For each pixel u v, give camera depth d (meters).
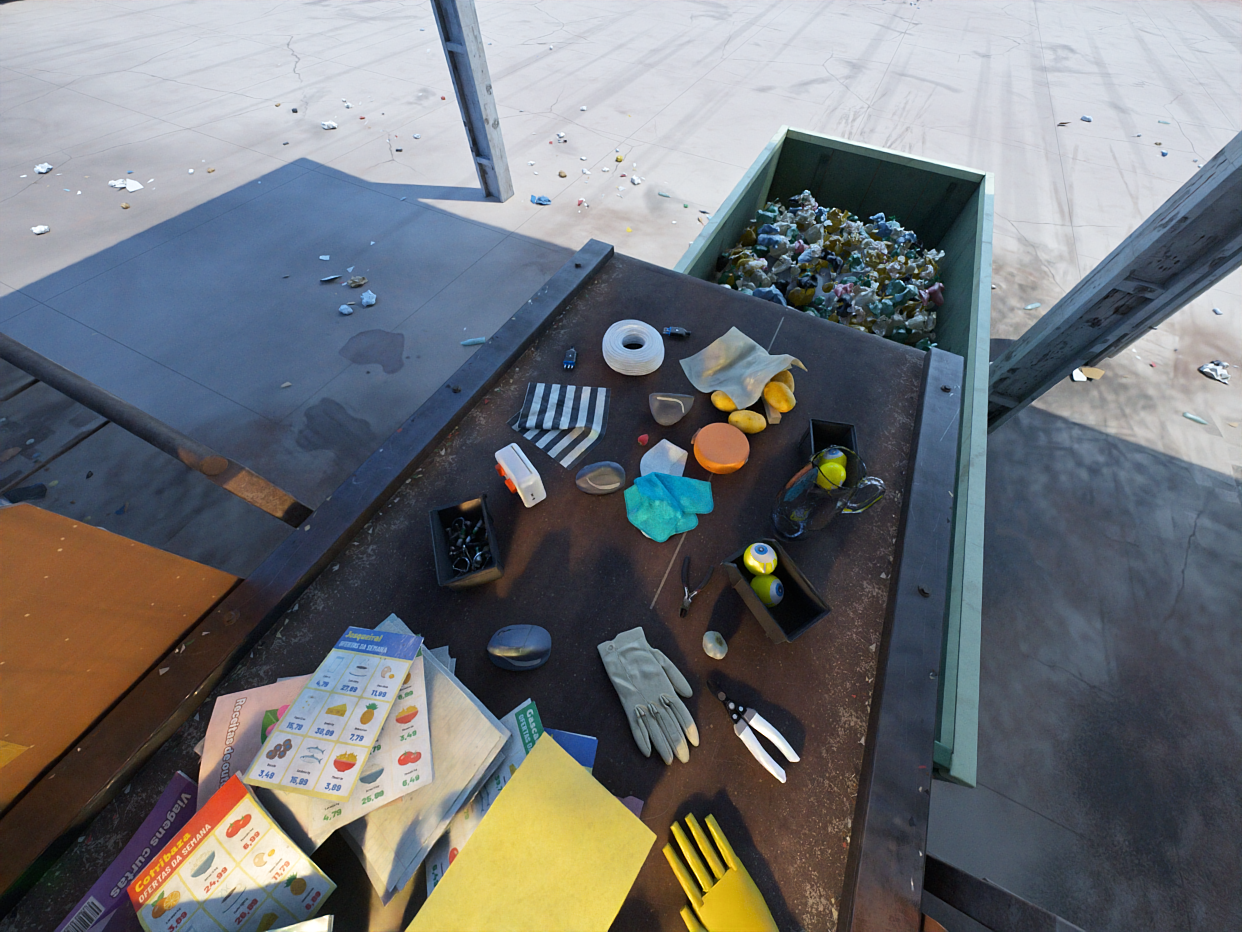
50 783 0.591
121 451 1.870
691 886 0.572
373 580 0.793
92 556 0.559
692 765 0.660
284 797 0.546
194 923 0.488
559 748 0.577
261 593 0.739
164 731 0.639
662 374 1.110
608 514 0.886
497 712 0.687
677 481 0.917
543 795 0.547
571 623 0.766
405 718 0.596
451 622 0.759
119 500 1.745
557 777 0.561
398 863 0.537
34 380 1.364
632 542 0.855
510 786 0.547
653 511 0.874
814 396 1.089
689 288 1.312
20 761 0.576
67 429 1.920
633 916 0.568
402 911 0.562
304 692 0.601
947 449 0.971
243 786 0.541
